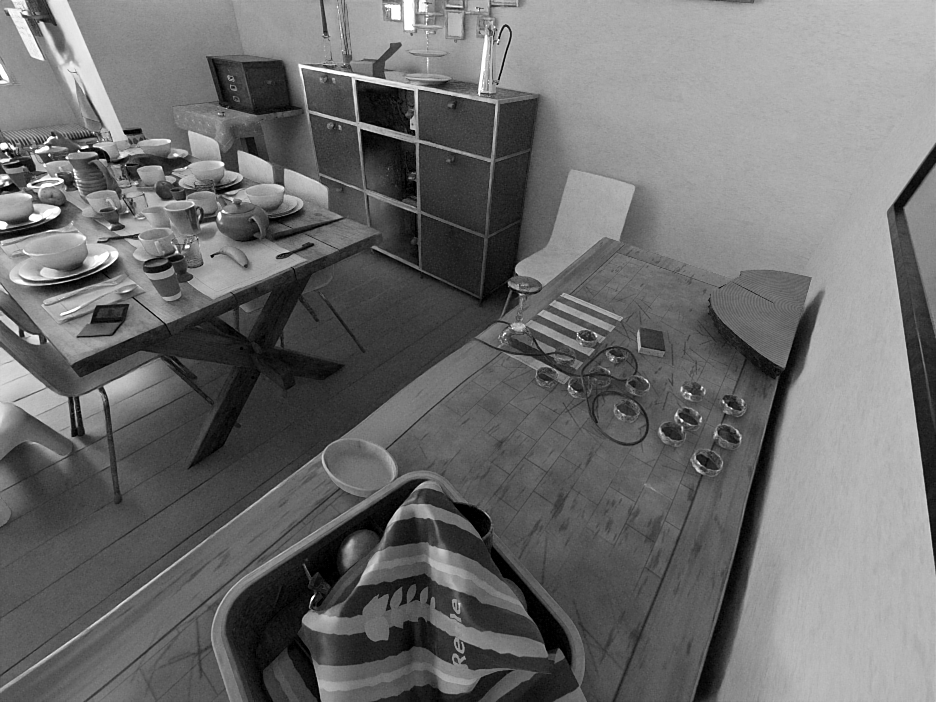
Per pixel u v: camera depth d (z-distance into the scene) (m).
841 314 0.839
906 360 0.482
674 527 0.639
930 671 0.249
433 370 0.887
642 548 0.610
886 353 0.544
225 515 1.408
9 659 1.065
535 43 1.938
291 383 1.513
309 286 1.762
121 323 1.003
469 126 1.947
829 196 1.545
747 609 0.542
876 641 0.303
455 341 2.226
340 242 1.413
